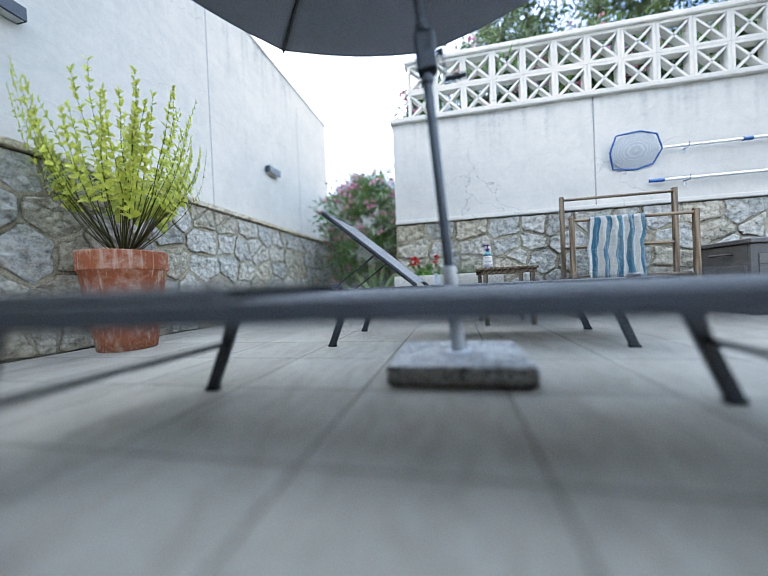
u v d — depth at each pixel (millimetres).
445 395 966
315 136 6725
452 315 353
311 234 6347
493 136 3368
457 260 3444
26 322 477
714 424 709
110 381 1294
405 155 3556
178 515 490
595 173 3183
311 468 603
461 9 2247
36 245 1916
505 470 570
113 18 2711
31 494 559
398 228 3553
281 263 4643
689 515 446
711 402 830
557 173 3253
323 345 1911
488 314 345
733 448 610
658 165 3075
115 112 2696
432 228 3488
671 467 558
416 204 3542
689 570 363
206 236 3249
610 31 3169
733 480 516
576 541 410
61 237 2051
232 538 439
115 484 578
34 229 1921
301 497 520
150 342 2099
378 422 794
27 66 2141
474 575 368
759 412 760
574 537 416
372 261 7010
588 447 636
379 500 505
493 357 1126
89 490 563
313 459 634
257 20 2112
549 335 1925
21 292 1839
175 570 392
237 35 4324
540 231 3261
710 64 3039
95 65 2557
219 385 1119
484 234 3385
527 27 4220
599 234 2755
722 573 358
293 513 483
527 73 3328
